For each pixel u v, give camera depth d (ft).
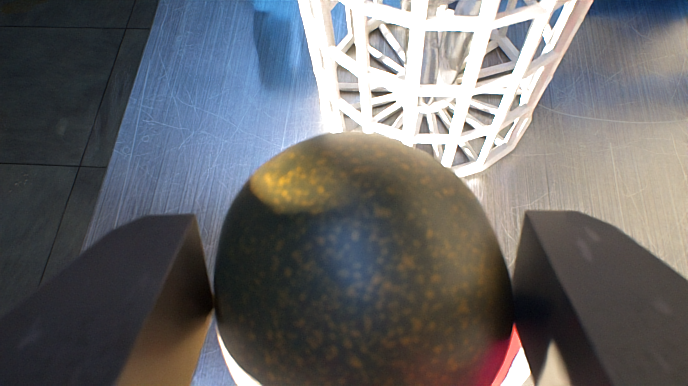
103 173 4.199
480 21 0.470
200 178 0.796
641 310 0.256
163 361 0.280
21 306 0.270
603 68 0.843
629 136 0.786
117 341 0.247
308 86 0.861
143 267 0.293
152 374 0.265
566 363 0.268
